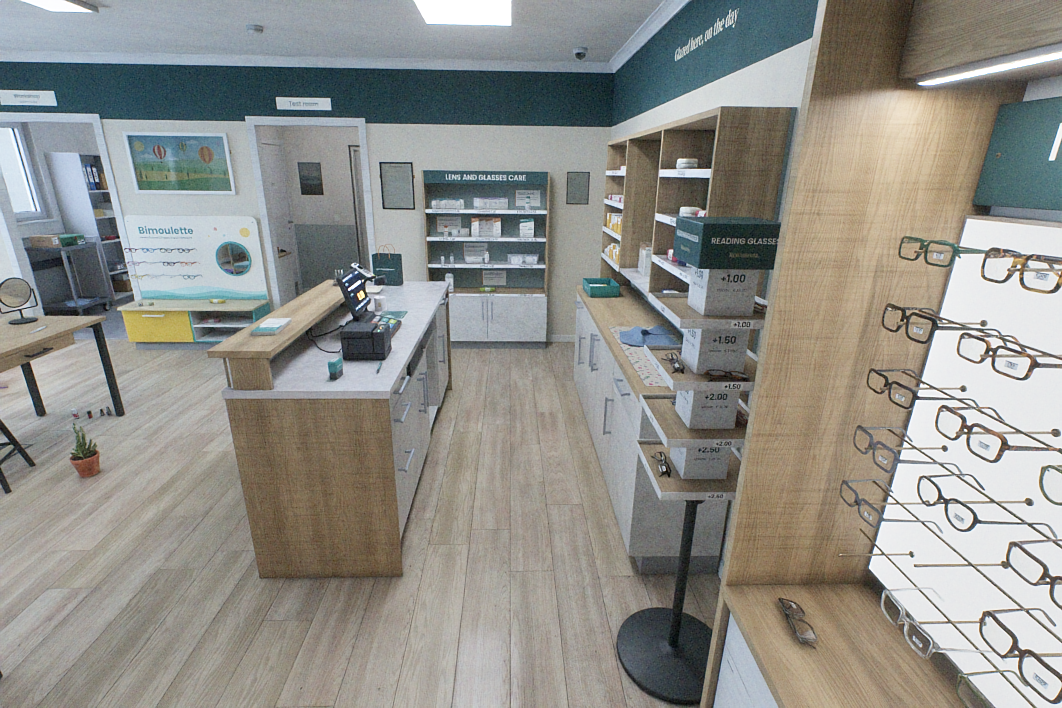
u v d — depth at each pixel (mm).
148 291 5425
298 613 2193
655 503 2304
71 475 3151
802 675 1108
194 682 1892
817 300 1105
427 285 4015
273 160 6912
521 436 3687
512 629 2128
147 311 5160
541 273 5500
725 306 1500
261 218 5241
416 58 4759
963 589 1056
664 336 2875
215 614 2182
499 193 5223
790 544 1313
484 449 3507
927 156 1015
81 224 6647
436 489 3059
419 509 2876
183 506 2876
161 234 5241
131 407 4055
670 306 1607
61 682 1886
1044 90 948
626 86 4418
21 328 3408
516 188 5212
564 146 5112
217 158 5053
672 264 2357
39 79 4793
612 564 2489
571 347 5582
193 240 5269
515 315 5337
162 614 2178
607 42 4095
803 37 1752
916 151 1012
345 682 1899
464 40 4090
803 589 1339
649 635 2071
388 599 2269
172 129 4962
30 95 4829
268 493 2230
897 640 1195
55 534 2644
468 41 4120
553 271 5515
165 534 2654
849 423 1204
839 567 1342
